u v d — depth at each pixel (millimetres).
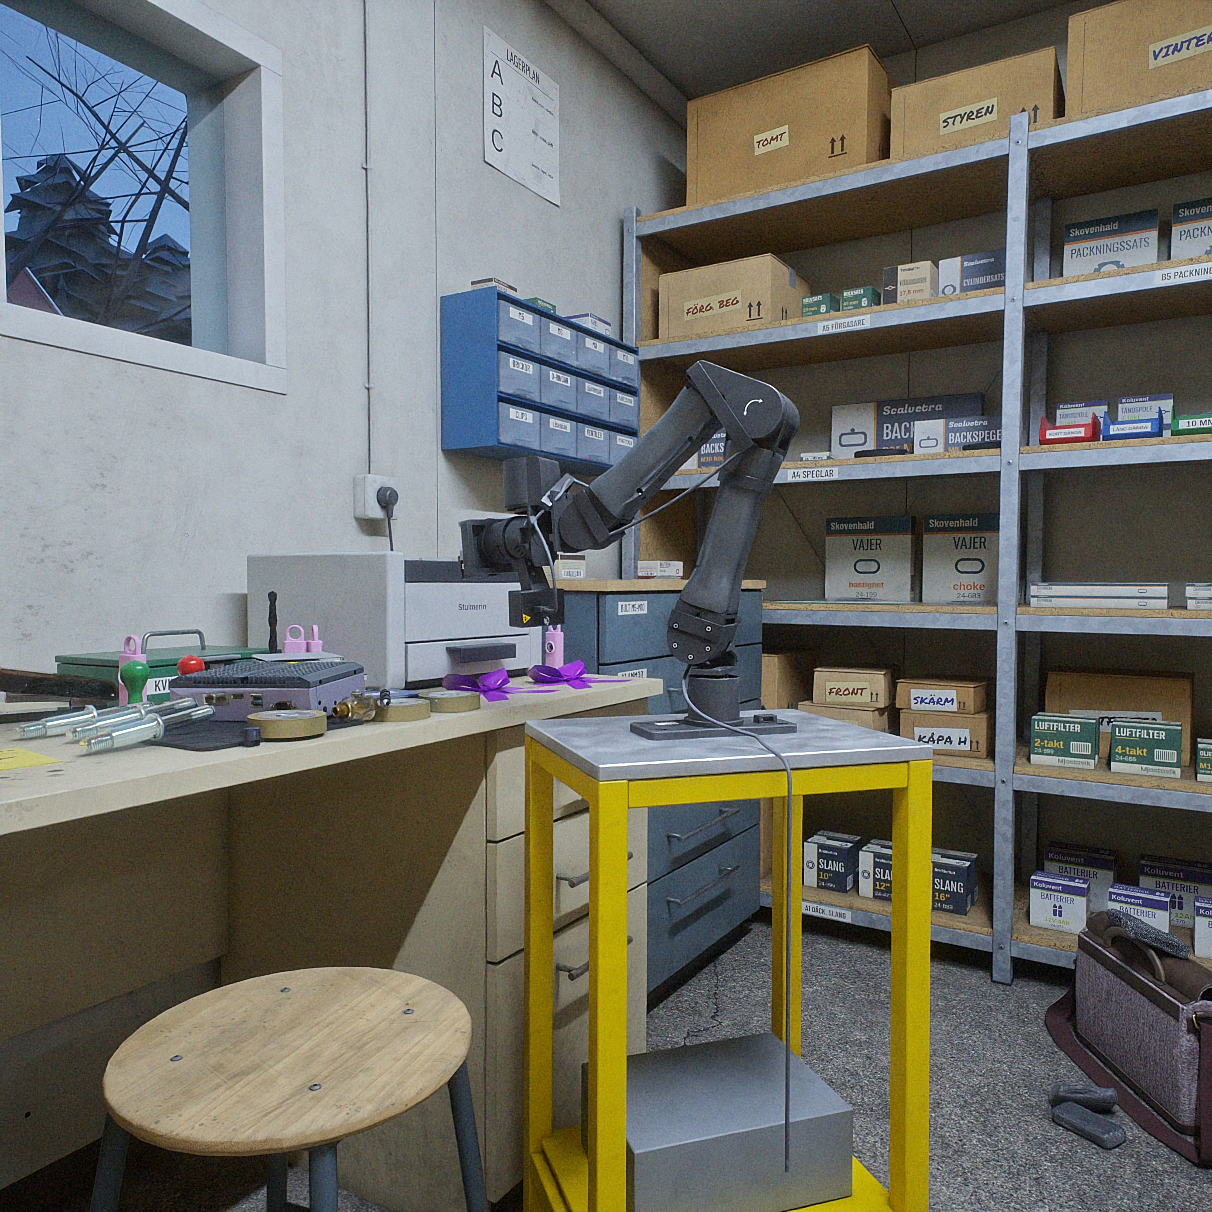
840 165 2360
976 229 2595
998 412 2577
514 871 1307
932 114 2286
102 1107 1457
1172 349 2365
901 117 2321
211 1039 907
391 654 1385
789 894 951
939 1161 1515
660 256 2776
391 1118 804
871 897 2390
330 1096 807
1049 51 2157
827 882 2449
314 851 1457
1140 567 2412
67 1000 1350
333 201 1797
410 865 1352
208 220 1740
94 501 1421
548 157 2379
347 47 1821
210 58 1635
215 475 1593
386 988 1016
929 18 2524
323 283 1780
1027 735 2511
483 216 2171
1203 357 2332
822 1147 1072
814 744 1034
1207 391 2329
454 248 2089
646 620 1890
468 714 1186
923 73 2658
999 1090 1726
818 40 2622
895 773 1022
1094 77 2086
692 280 2622
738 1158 1038
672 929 2015
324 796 1442
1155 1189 1457
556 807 1390
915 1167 1045
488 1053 1288
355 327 1849
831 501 2825
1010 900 2159
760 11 2490
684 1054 1201
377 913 1389
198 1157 1520
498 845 1275
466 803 1295
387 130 1912
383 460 1919
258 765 917
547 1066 1192
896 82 2696
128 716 1010
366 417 1878
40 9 1506
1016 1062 1825
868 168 2284
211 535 1589
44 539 1362
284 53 1698
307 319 1750
